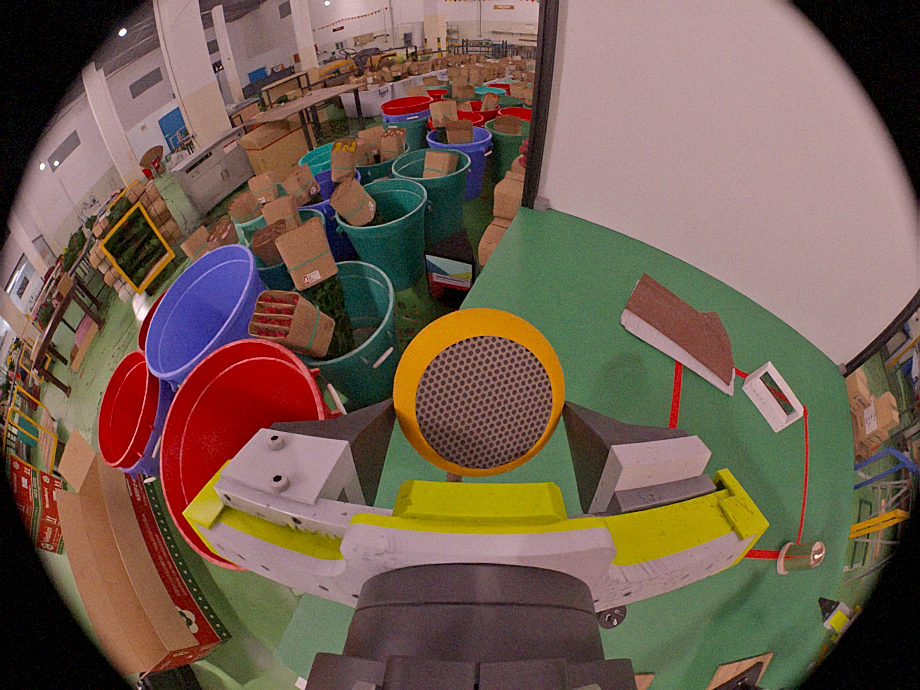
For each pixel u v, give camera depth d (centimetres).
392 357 113.4
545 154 55.7
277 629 72.0
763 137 25.4
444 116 165.3
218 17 367.4
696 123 33.1
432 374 12.7
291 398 94.5
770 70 13.3
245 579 82.9
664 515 6.8
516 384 13.0
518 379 13.0
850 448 28.3
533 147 53.4
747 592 21.9
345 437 9.6
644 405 41.8
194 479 60.2
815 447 32.3
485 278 54.9
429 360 12.5
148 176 581.4
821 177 20.1
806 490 28.2
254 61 841.5
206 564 82.1
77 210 433.8
